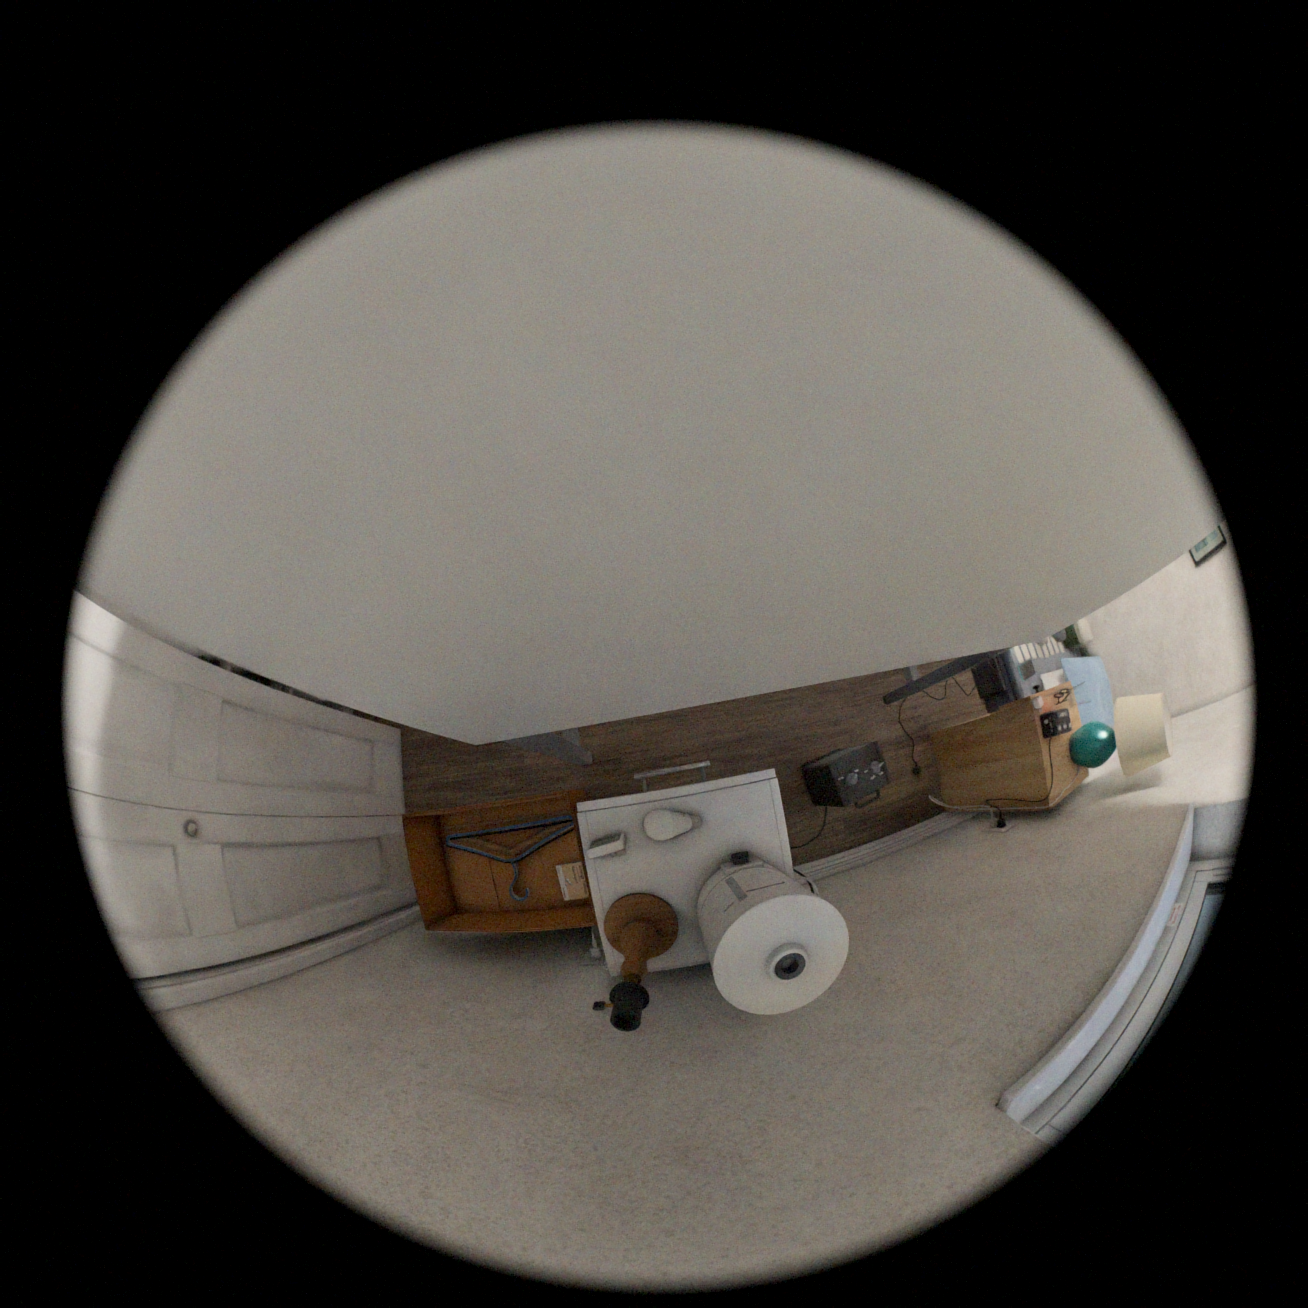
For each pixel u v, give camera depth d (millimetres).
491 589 158
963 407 68
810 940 364
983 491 114
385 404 53
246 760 483
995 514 131
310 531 80
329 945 547
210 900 240
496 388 64
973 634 391
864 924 608
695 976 581
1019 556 176
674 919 592
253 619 100
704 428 93
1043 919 285
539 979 613
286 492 59
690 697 459
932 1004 275
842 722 1259
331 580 109
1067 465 71
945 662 1317
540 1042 379
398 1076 212
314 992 340
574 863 836
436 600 153
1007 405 57
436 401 60
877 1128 116
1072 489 86
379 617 149
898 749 1229
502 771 1229
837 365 65
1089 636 926
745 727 1259
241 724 480
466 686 272
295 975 368
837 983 431
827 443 100
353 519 87
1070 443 56
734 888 483
